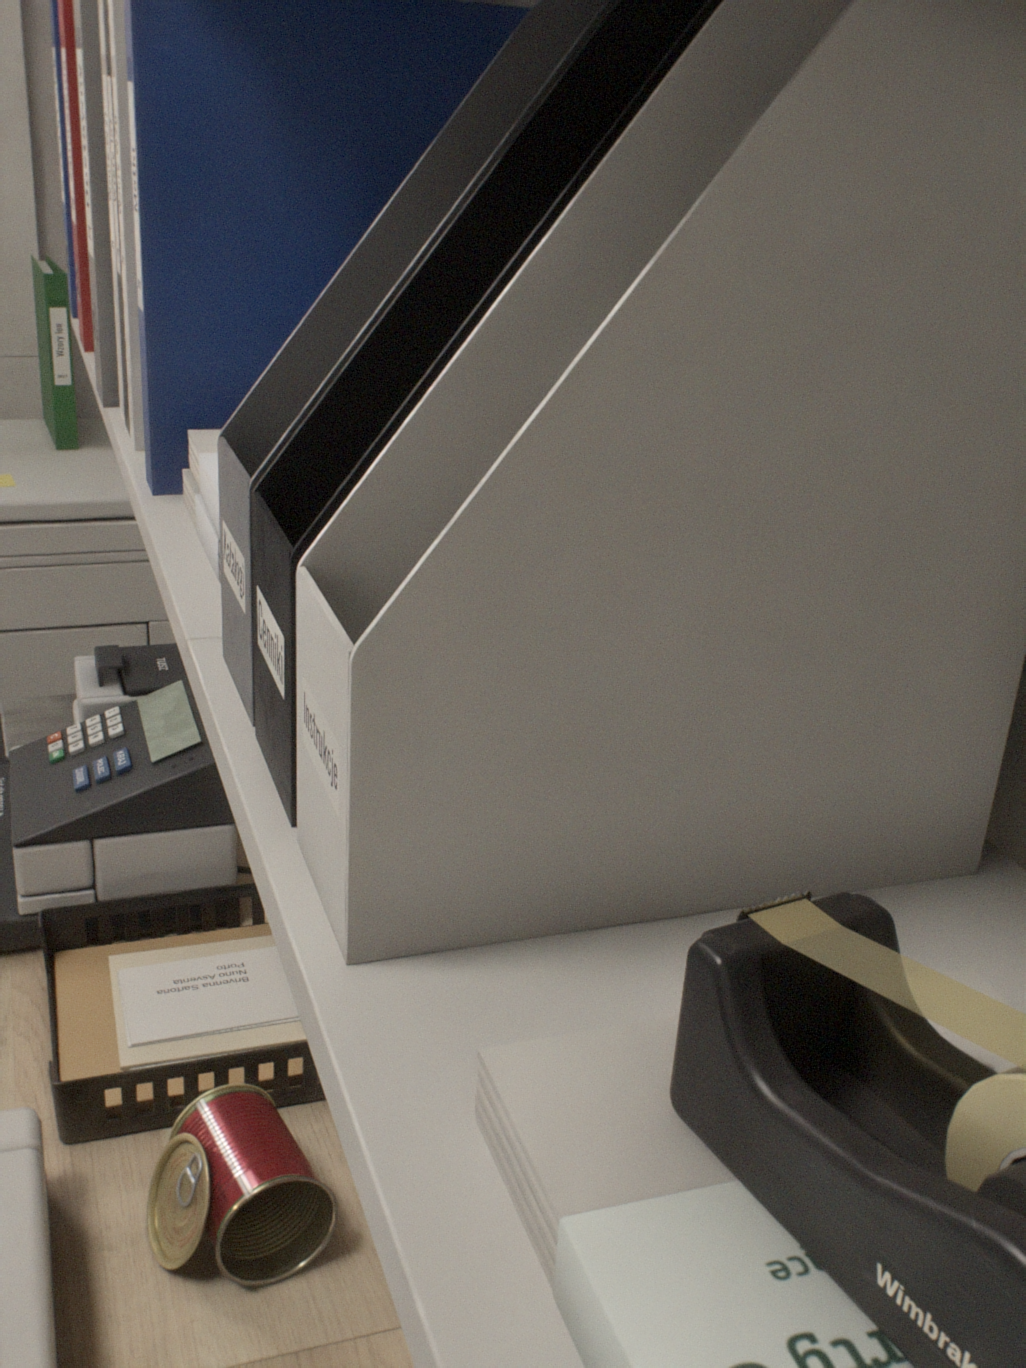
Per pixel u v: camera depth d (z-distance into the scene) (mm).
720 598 456
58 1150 1102
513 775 457
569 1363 326
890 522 466
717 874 502
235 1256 1000
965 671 502
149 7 830
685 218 401
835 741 495
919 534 471
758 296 417
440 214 647
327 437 574
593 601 440
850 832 515
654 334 411
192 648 707
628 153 471
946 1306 285
